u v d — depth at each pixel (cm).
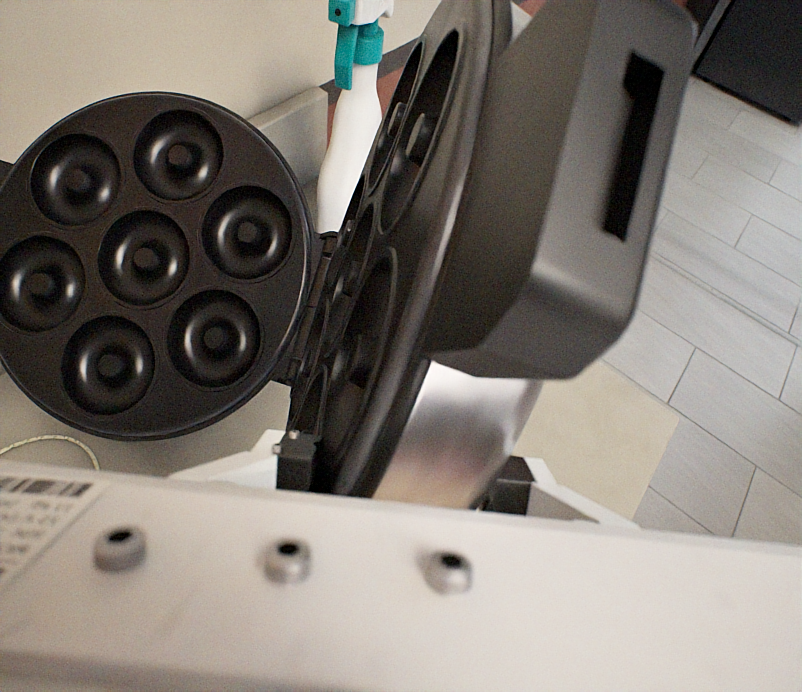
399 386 9.9
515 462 12.9
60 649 5.1
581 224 6.4
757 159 266.5
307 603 6.1
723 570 7.6
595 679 5.5
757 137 279.6
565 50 7.1
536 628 6.1
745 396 177.0
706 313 197.1
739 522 150.2
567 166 6.3
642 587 7.0
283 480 12.0
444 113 11.2
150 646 5.3
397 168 16.2
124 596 5.9
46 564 6.3
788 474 161.8
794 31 269.2
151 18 40.8
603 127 6.5
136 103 29.3
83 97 40.0
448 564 6.6
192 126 30.2
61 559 6.4
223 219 29.7
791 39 271.6
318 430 14.6
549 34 7.8
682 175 248.4
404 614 6.1
